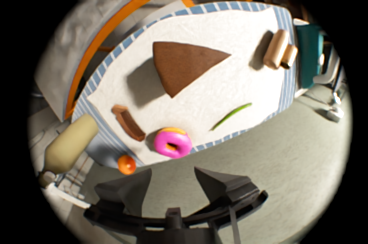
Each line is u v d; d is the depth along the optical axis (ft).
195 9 0.281
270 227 0.243
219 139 0.889
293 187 0.379
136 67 0.463
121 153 0.917
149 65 0.471
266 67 0.499
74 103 0.596
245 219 0.436
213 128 0.778
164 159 0.995
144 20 1.162
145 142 0.824
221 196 0.192
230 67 0.516
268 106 0.714
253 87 0.602
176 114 0.686
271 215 0.329
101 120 0.636
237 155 1.079
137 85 0.531
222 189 0.194
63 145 0.240
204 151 1.380
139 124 0.704
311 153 0.428
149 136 0.785
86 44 0.203
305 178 0.334
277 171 0.626
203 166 1.179
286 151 0.704
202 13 0.300
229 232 0.390
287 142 0.768
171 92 0.372
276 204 0.381
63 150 0.229
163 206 0.849
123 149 0.875
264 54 0.439
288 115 1.017
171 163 1.437
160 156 0.959
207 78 0.556
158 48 0.265
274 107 0.727
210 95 0.625
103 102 0.545
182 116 0.701
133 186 0.203
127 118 0.639
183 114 0.692
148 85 0.544
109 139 0.776
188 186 1.012
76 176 1.591
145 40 0.372
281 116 1.099
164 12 1.117
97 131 0.666
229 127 0.807
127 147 0.857
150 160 0.998
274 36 0.293
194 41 0.415
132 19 1.517
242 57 0.472
